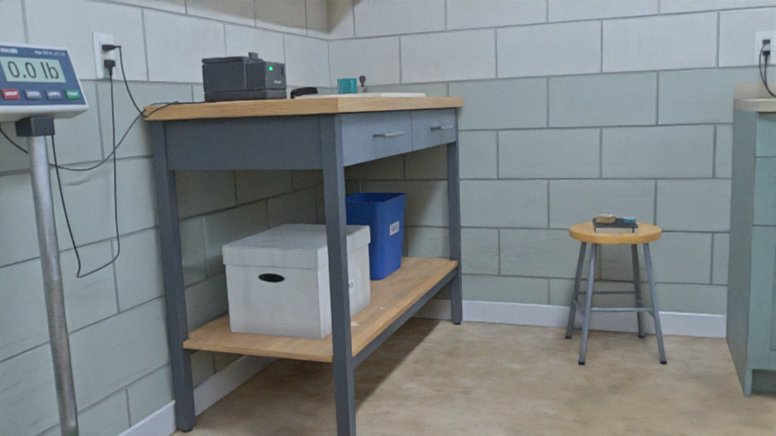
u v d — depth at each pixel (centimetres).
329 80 308.1
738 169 237.6
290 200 275.3
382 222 258.9
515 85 280.9
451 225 291.1
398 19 293.4
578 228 254.7
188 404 204.8
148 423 195.6
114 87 183.1
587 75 271.1
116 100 183.9
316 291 196.8
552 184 281.9
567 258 284.3
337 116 175.2
